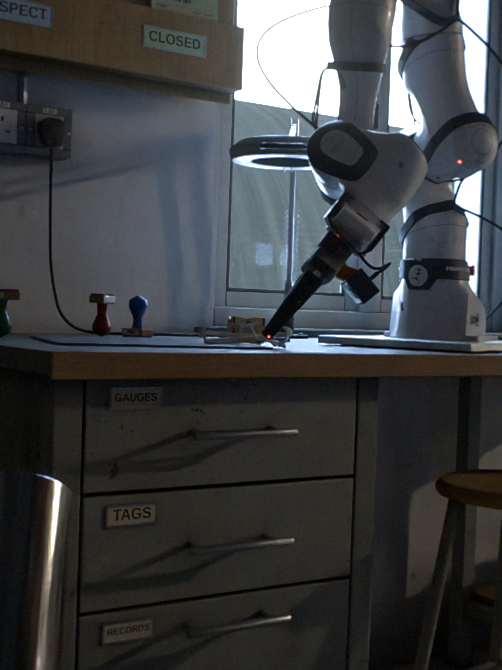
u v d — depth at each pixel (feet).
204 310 7.137
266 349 4.987
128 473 4.402
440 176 5.957
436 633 8.461
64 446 4.237
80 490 4.309
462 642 8.211
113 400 4.348
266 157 5.991
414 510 8.274
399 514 8.189
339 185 5.329
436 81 5.872
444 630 8.509
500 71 8.839
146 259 6.877
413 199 6.049
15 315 6.398
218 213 7.386
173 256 6.987
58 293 6.547
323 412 4.958
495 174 8.868
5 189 6.331
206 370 4.447
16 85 6.343
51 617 2.226
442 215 5.931
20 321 6.417
